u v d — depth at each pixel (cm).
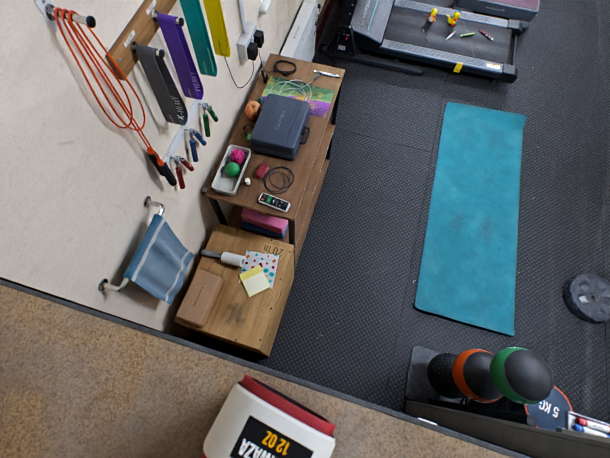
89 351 40.3
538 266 227.5
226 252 162.3
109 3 78.8
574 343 209.2
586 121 272.2
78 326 41.4
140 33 88.4
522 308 217.1
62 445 36.7
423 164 257.7
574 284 215.7
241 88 169.1
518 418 118.1
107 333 41.0
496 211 242.0
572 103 279.1
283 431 29.5
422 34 289.4
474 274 224.9
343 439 36.9
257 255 166.4
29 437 37.0
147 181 112.9
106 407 38.1
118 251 108.2
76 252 90.5
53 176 76.9
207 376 39.2
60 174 78.6
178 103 106.9
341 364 204.9
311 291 221.5
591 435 78.0
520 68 293.6
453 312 215.0
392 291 221.4
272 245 168.4
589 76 289.9
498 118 270.9
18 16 60.7
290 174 154.2
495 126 269.9
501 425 105.4
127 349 40.4
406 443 36.7
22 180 70.0
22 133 67.3
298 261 229.2
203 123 140.1
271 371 39.4
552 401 152.2
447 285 222.1
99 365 39.7
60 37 69.4
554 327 212.7
